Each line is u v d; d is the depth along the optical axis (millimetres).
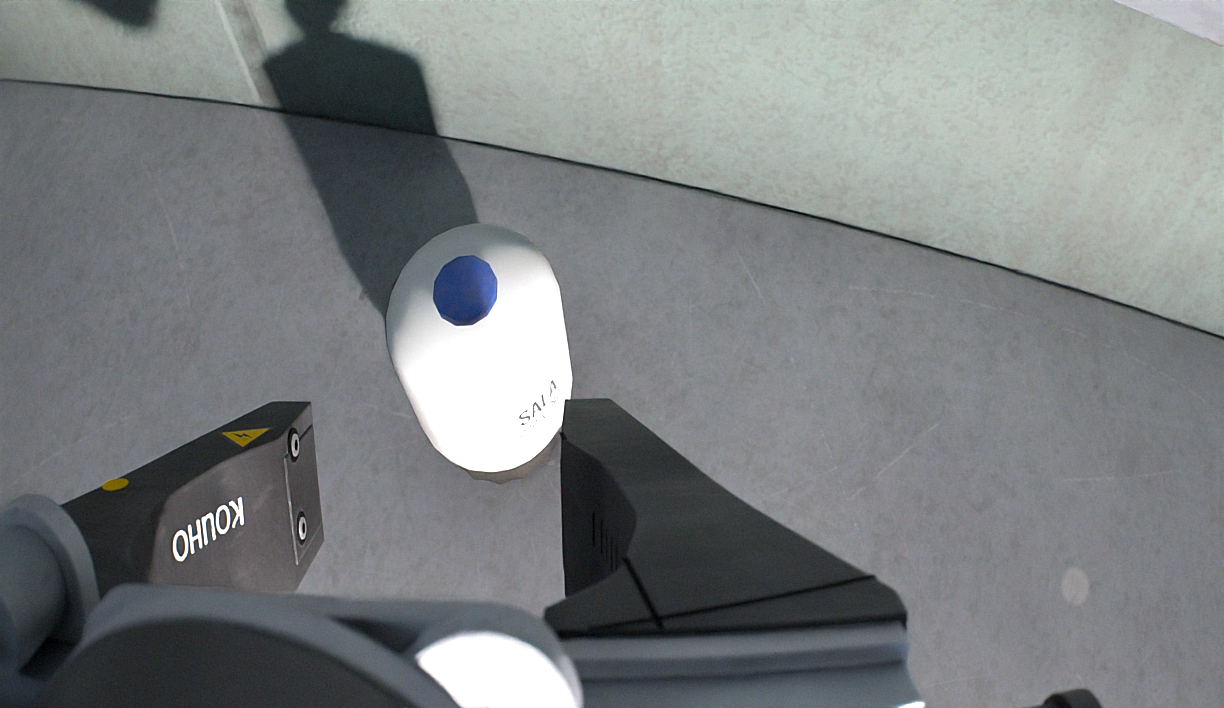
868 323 274
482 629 71
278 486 153
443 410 214
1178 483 247
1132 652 228
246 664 60
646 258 286
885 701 87
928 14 213
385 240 293
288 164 309
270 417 162
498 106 291
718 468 258
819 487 254
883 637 94
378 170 305
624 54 258
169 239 299
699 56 250
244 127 318
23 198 314
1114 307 273
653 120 277
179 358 279
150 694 55
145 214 305
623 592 105
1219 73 189
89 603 93
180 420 270
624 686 92
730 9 233
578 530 152
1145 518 244
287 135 314
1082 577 238
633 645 95
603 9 245
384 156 308
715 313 278
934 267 282
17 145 326
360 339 279
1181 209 232
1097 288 274
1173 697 221
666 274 284
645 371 271
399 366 215
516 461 240
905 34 221
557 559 249
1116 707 222
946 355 269
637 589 105
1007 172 248
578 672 93
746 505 126
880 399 264
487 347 210
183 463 140
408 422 267
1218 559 236
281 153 311
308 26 280
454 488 259
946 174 258
